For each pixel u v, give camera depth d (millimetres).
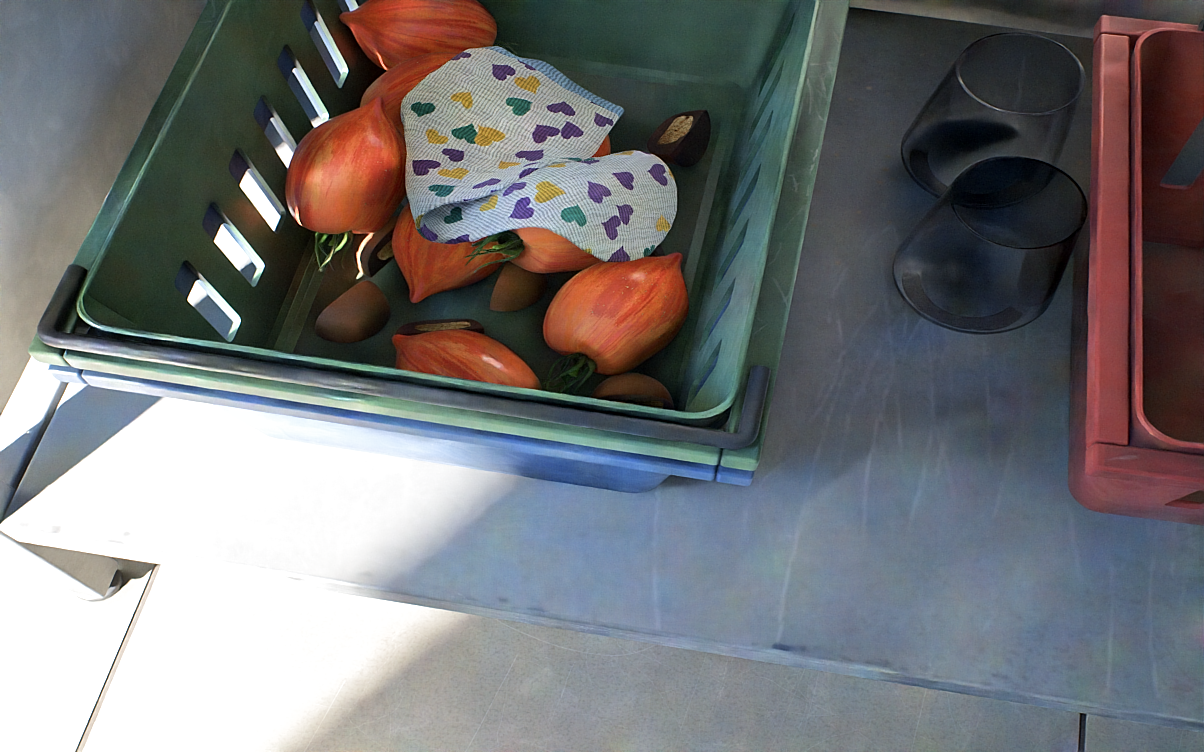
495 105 719
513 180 673
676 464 553
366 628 868
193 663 855
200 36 635
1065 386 752
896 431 737
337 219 696
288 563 694
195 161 623
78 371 570
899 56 869
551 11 798
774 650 675
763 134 701
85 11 813
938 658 674
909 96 853
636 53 818
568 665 858
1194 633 683
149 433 729
